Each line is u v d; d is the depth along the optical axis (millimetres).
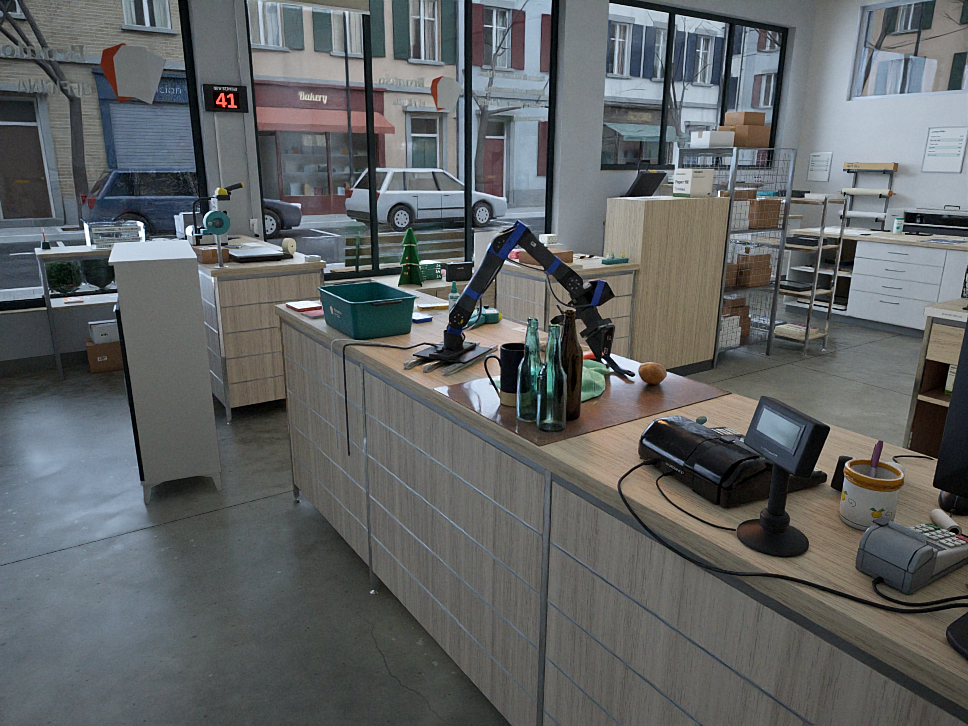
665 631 1308
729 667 1191
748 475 1259
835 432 1636
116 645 2304
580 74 7429
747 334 5862
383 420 2257
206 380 3214
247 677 2167
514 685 1812
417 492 2125
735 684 1184
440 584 2089
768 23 9015
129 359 3050
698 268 5026
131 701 2068
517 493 1660
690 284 5019
